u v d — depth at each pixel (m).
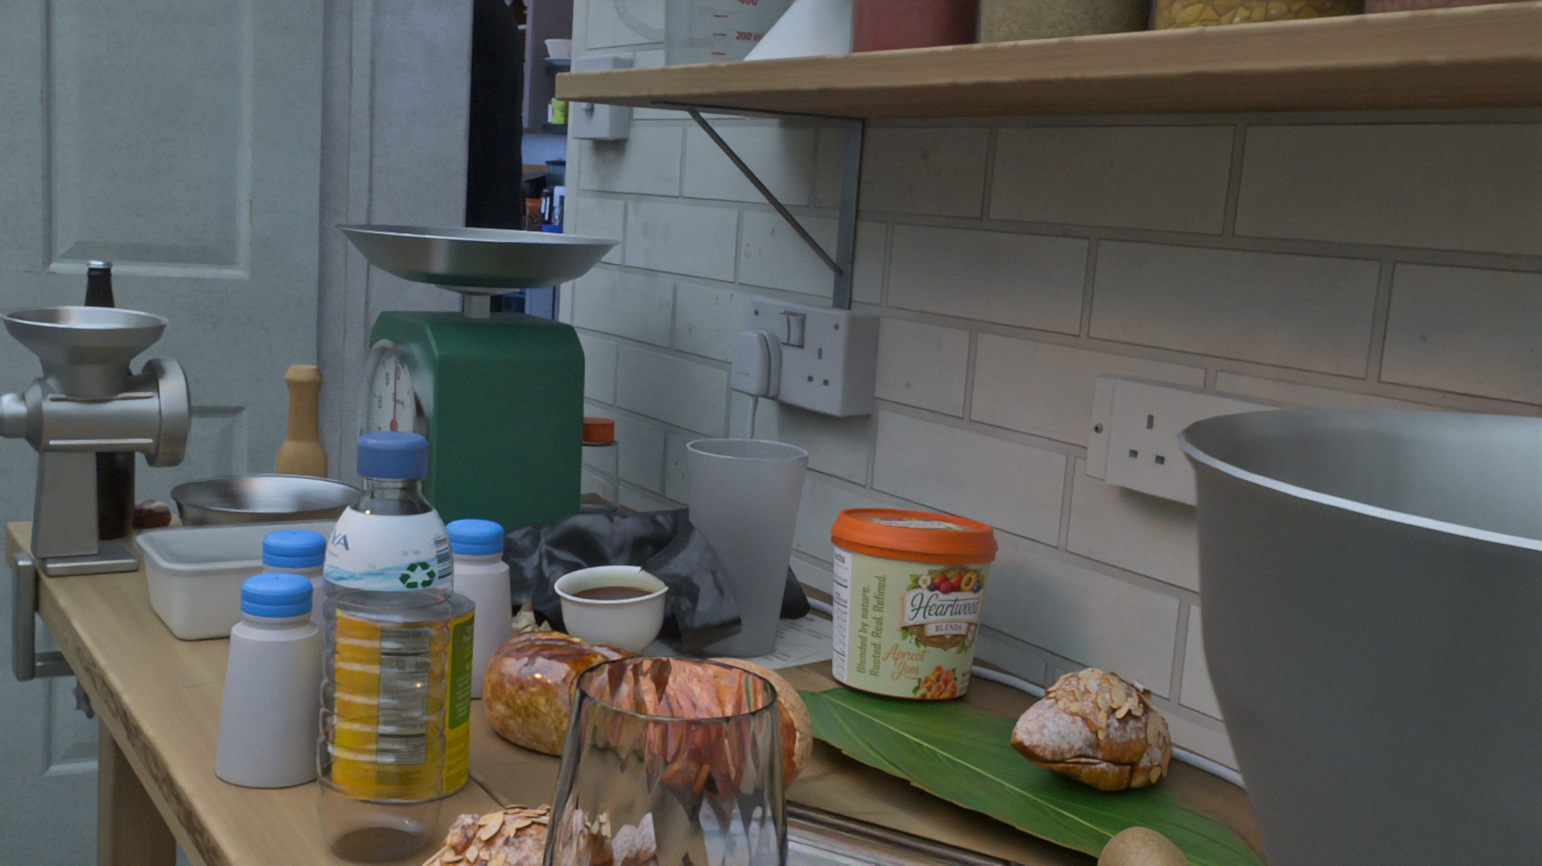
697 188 1.548
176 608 1.120
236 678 0.873
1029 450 1.153
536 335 1.478
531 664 0.952
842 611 1.093
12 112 2.335
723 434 1.518
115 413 1.279
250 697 0.869
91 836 2.554
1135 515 1.067
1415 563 0.184
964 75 0.874
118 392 1.278
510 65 2.782
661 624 1.125
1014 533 1.169
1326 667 0.198
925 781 0.891
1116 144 1.074
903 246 1.274
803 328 1.336
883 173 1.294
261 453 2.560
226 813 0.838
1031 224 1.146
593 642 1.106
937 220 1.236
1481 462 0.281
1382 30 0.653
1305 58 0.684
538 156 8.586
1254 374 0.980
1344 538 0.192
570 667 0.944
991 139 1.181
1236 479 0.208
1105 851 0.767
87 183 2.395
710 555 1.138
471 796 0.878
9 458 2.410
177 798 0.884
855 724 1.010
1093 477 1.056
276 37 2.464
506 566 1.054
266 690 0.868
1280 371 0.964
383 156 2.620
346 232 1.454
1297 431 0.272
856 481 1.336
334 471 2.668
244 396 2.534
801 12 1.155
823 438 1.375
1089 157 1.096
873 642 1.073
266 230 2.505
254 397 2.540
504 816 0.706
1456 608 0.181
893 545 1.055
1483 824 0.184
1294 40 0.689
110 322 1.351
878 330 1.304
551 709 0.933
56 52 2.354
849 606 1.085
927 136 1.245
